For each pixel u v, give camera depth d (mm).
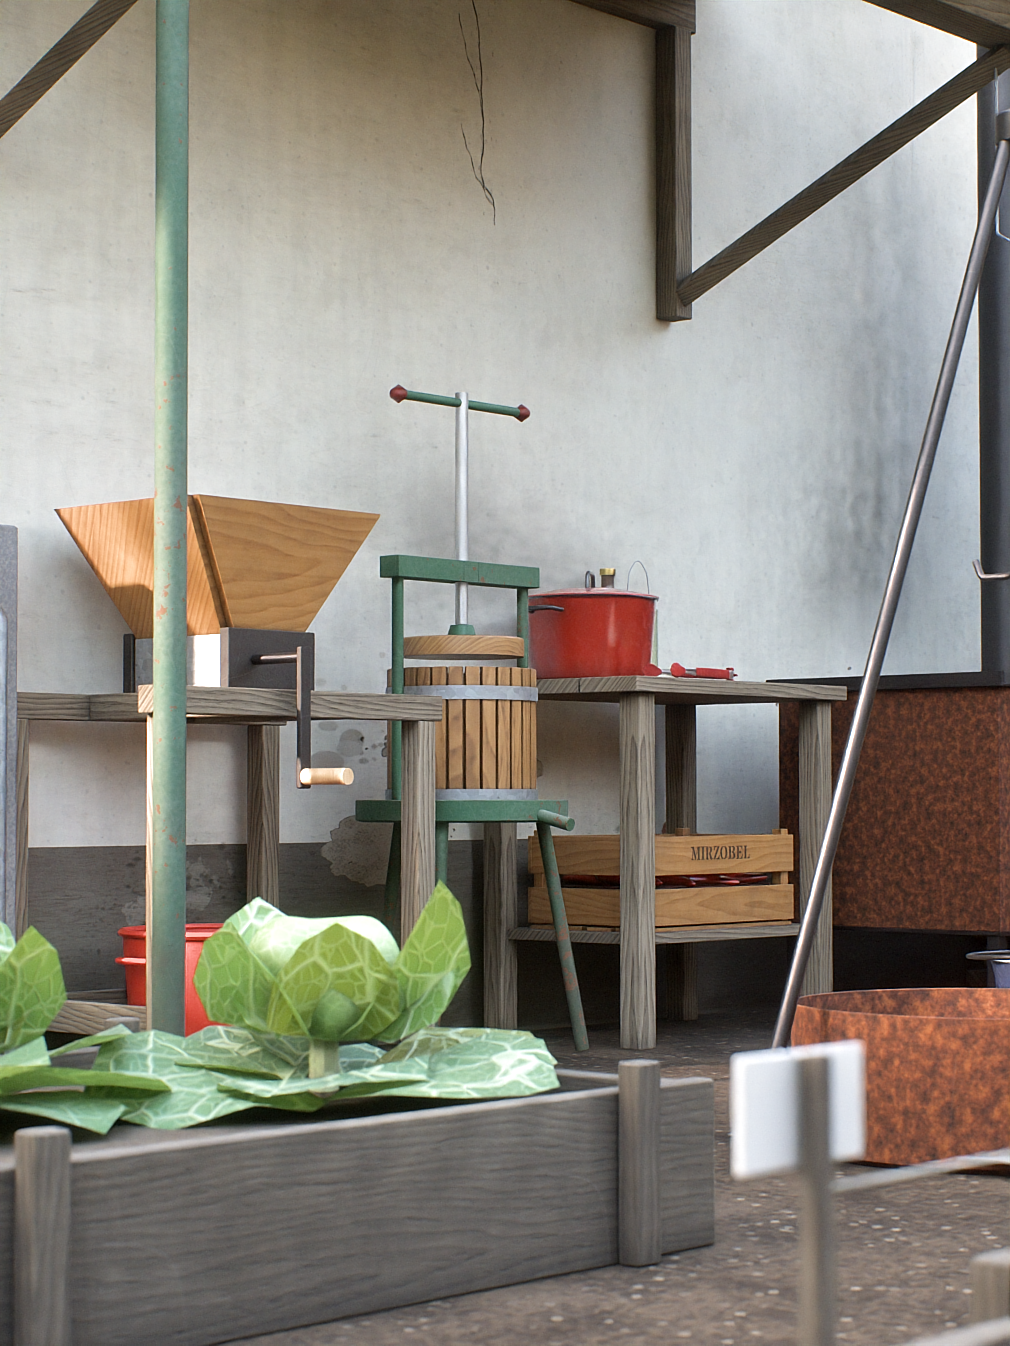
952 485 6871
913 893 5671
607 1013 5800
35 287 4711
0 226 4659
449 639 4953
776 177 6346
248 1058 2940
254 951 2897
